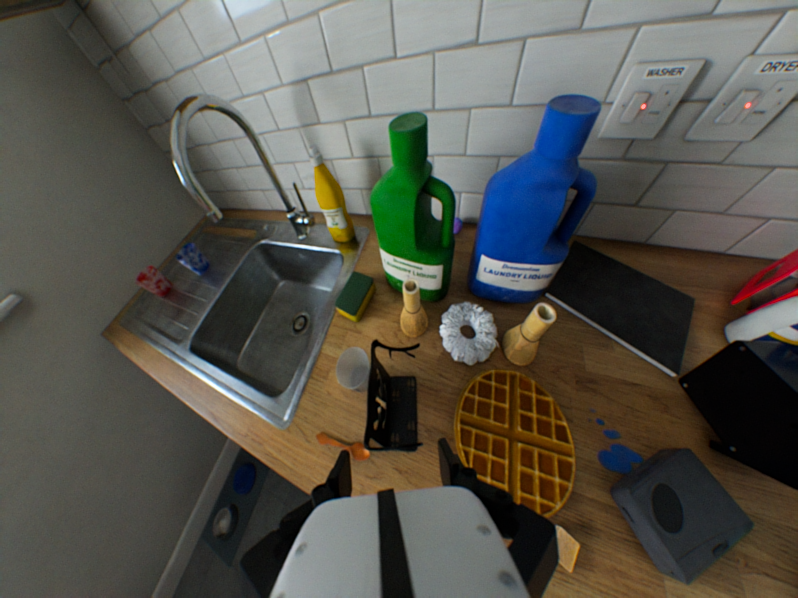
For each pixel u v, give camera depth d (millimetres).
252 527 1055
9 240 475
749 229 329
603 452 277
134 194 694
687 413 274
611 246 433
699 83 247
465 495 98
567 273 413
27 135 477
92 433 664
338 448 353
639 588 211
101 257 639
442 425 340
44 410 560
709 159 292
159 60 485
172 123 316
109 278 664
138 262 732
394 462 327
